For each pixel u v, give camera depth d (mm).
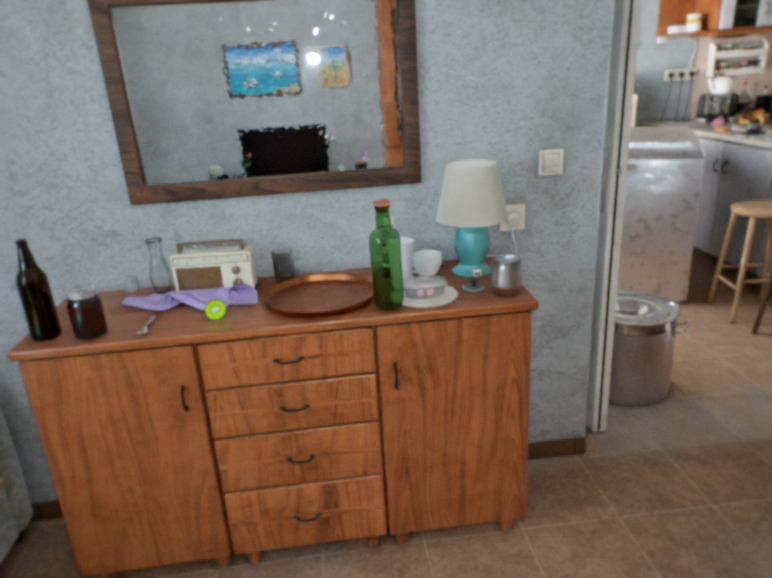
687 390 2824
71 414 1666
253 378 1692
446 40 1848
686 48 4856
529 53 1888
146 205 1913
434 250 2065
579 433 2395
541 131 1974
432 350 1725
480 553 1972
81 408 1664
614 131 2115
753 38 4891
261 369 1685
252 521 1852
